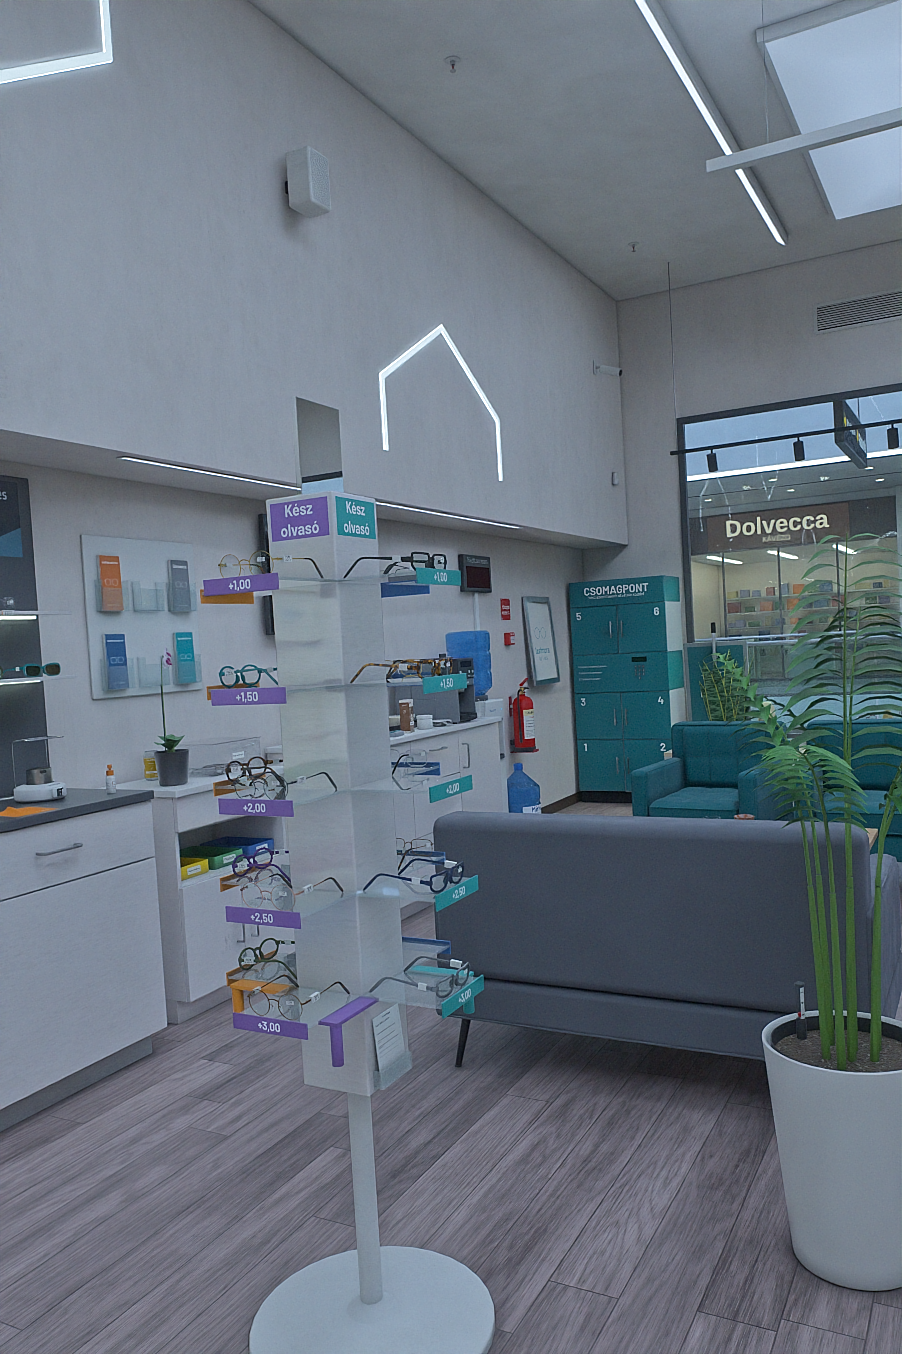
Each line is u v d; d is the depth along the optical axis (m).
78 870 3.149
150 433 3.615
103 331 3.437
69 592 3.778
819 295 7.497
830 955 2.623
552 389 6.959
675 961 2.818
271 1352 1.916
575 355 7.366
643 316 8.119
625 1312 2.007
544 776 7.653
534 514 6.622
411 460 5.237
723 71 4.904
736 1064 3.117
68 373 3.301
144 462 3.702
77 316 3.340
